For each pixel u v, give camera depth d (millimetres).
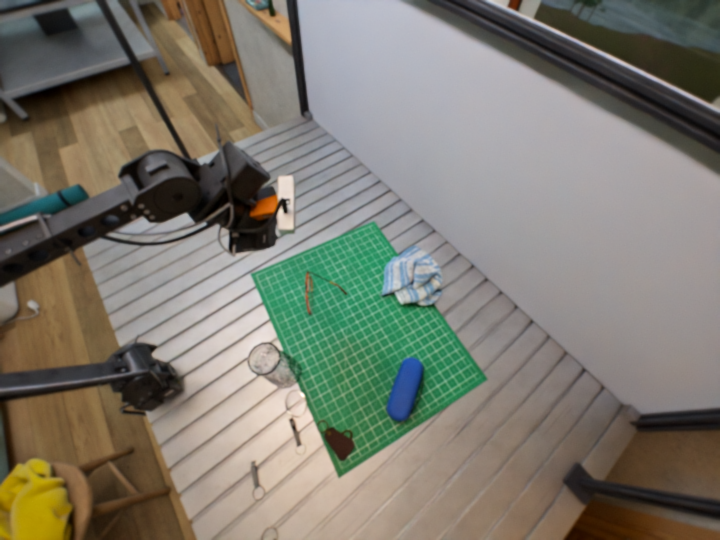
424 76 734
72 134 2406
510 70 569
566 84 508
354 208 1070
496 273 900
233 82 2834
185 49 3128
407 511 646
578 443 722
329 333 837
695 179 438
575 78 493
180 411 729
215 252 960
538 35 478
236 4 1708
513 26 500
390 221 1046
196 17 2621
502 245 822
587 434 732
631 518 972
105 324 1632
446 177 858
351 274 933
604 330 701
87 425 1388
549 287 767
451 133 761
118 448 1347
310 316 860
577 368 813
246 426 718
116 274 910
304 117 1319
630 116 462
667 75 462
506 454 706
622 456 964
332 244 986
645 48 467
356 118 1058
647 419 703
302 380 773
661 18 437
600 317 692
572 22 526
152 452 1345
